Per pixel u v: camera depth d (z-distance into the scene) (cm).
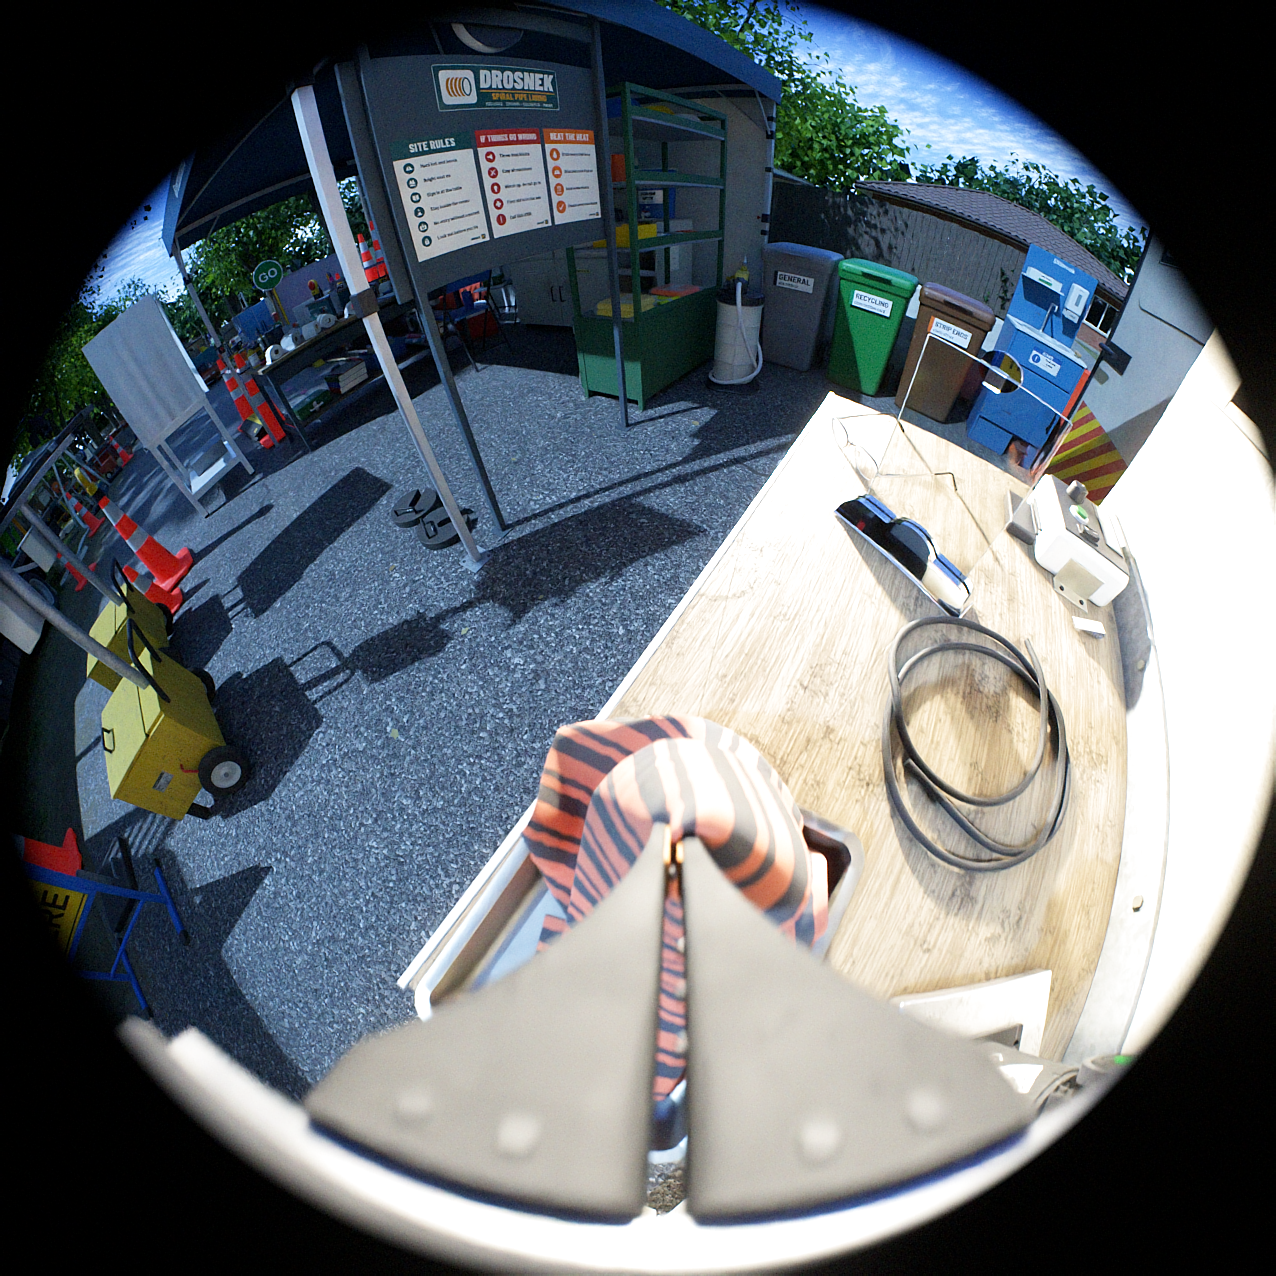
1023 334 129.9
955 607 30.9
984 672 28.6
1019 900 18.6
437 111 43.9
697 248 236.9
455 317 238.7
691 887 7.5
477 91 44.8
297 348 178.9
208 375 576.4
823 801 24.8
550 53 89.7
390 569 158.5
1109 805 20.2
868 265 157.7
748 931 5.8
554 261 246.7
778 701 28.8
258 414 219.7
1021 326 129.4
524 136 66.3
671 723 23.9
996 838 21.5
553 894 21.6
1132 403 42.6
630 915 6.5
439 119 46.4
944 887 20.4
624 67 106.5
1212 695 13.1
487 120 54.9
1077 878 18.0
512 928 21.1
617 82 124.4
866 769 25.6
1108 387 51.9
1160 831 14.2
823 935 17.6
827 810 24.4
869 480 42.0
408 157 50.4
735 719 28.3
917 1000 15.6
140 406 123.2
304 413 224.4
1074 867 18.5
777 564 35.5
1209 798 10.4
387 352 82.5
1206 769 11.7
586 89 62.3
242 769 106.0
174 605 160.0
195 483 204.8
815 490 40.9
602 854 16.5
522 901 21.8
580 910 19.4
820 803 24.7
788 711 28.3
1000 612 31.7
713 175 179.3
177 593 165.7
